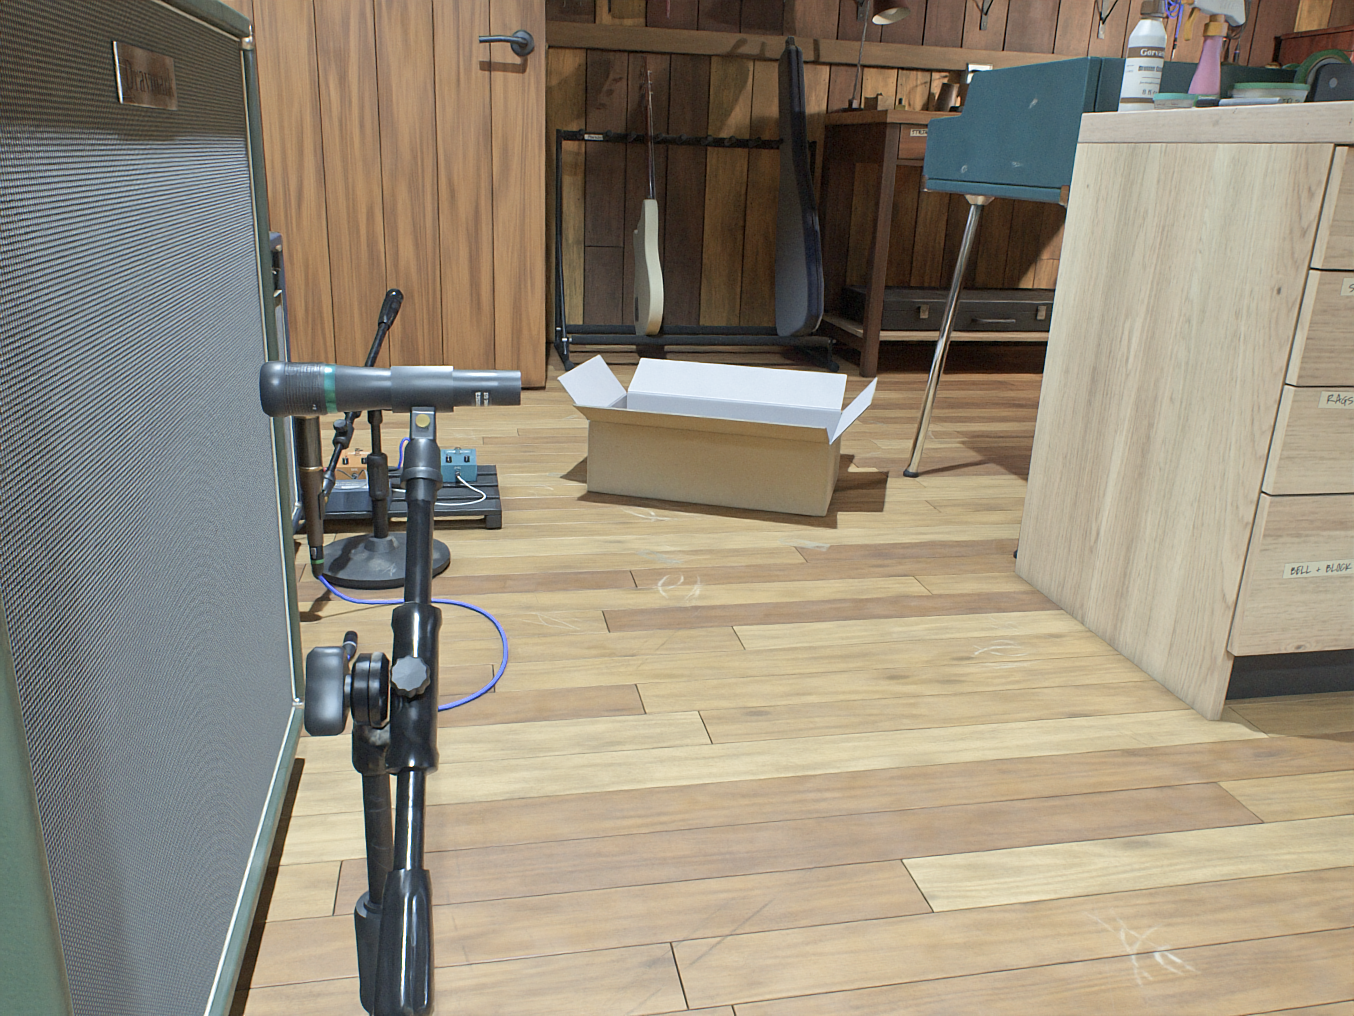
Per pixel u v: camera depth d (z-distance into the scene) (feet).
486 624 5.350
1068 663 5.196
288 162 9.368
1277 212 4.236
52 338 1.725
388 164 9.563
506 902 3.392
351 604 5.514
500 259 10.048
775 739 4.413
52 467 1.711
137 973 2.074
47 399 1.697
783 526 6.953
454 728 4.387
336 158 9.448
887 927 3.353
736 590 5.899
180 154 2.562
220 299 2.953
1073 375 5.673
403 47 9.300
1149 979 3.183
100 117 1.988
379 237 9.736
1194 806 4.064
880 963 3.201
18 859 1.499
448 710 4.525
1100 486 5.458
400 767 1.894
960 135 7.010
